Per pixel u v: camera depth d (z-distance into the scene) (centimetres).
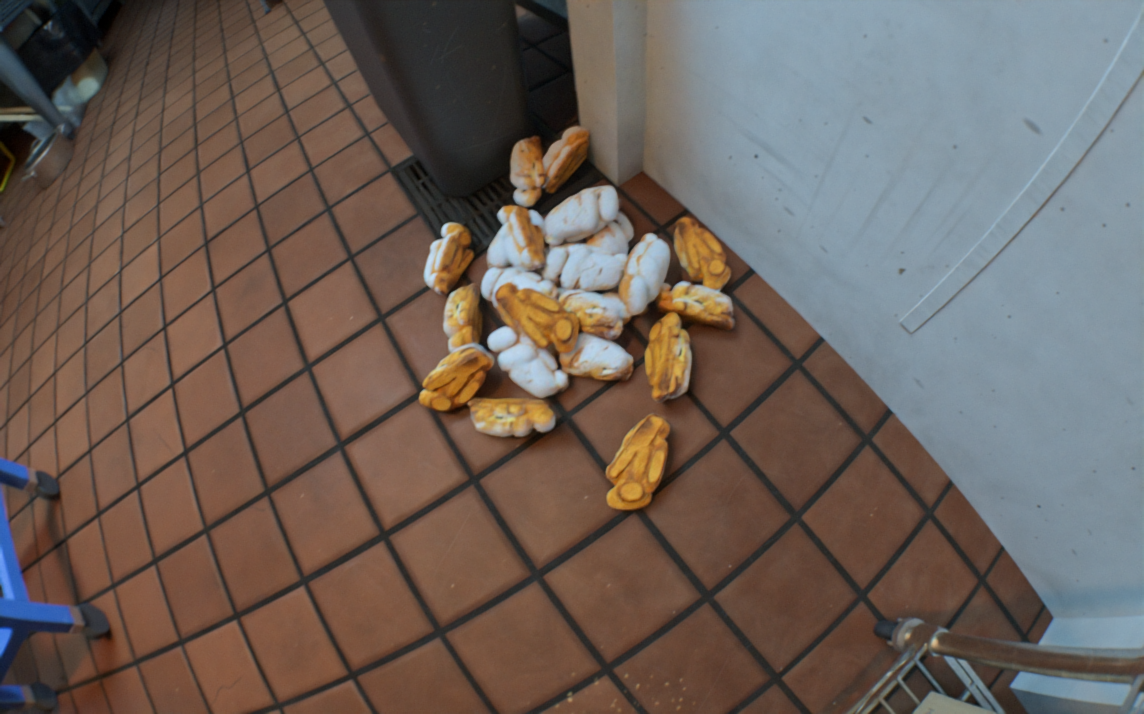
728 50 48.4
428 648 47.1
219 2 191.9
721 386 60.6
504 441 61.1
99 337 82.3
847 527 47.2
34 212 125.2
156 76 156.5
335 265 81.5
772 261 63.8
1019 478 34.2
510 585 50.8
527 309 59.3
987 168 27.7
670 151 71.6
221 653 46.3
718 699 38.9
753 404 58.6
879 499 47.9
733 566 48.0
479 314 70.0
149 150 120.9
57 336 85.5
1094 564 22.7
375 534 56.0
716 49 49.9
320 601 51.2
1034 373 29.6
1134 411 18.3
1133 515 17.8
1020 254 27.7
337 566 53.9
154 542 56.3
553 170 78.1
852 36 33.5
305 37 136.9
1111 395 20.8
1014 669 15.3
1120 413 19.9
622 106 67.0
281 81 122.8
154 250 93.7
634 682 42.1
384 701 43.0
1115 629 16.3
